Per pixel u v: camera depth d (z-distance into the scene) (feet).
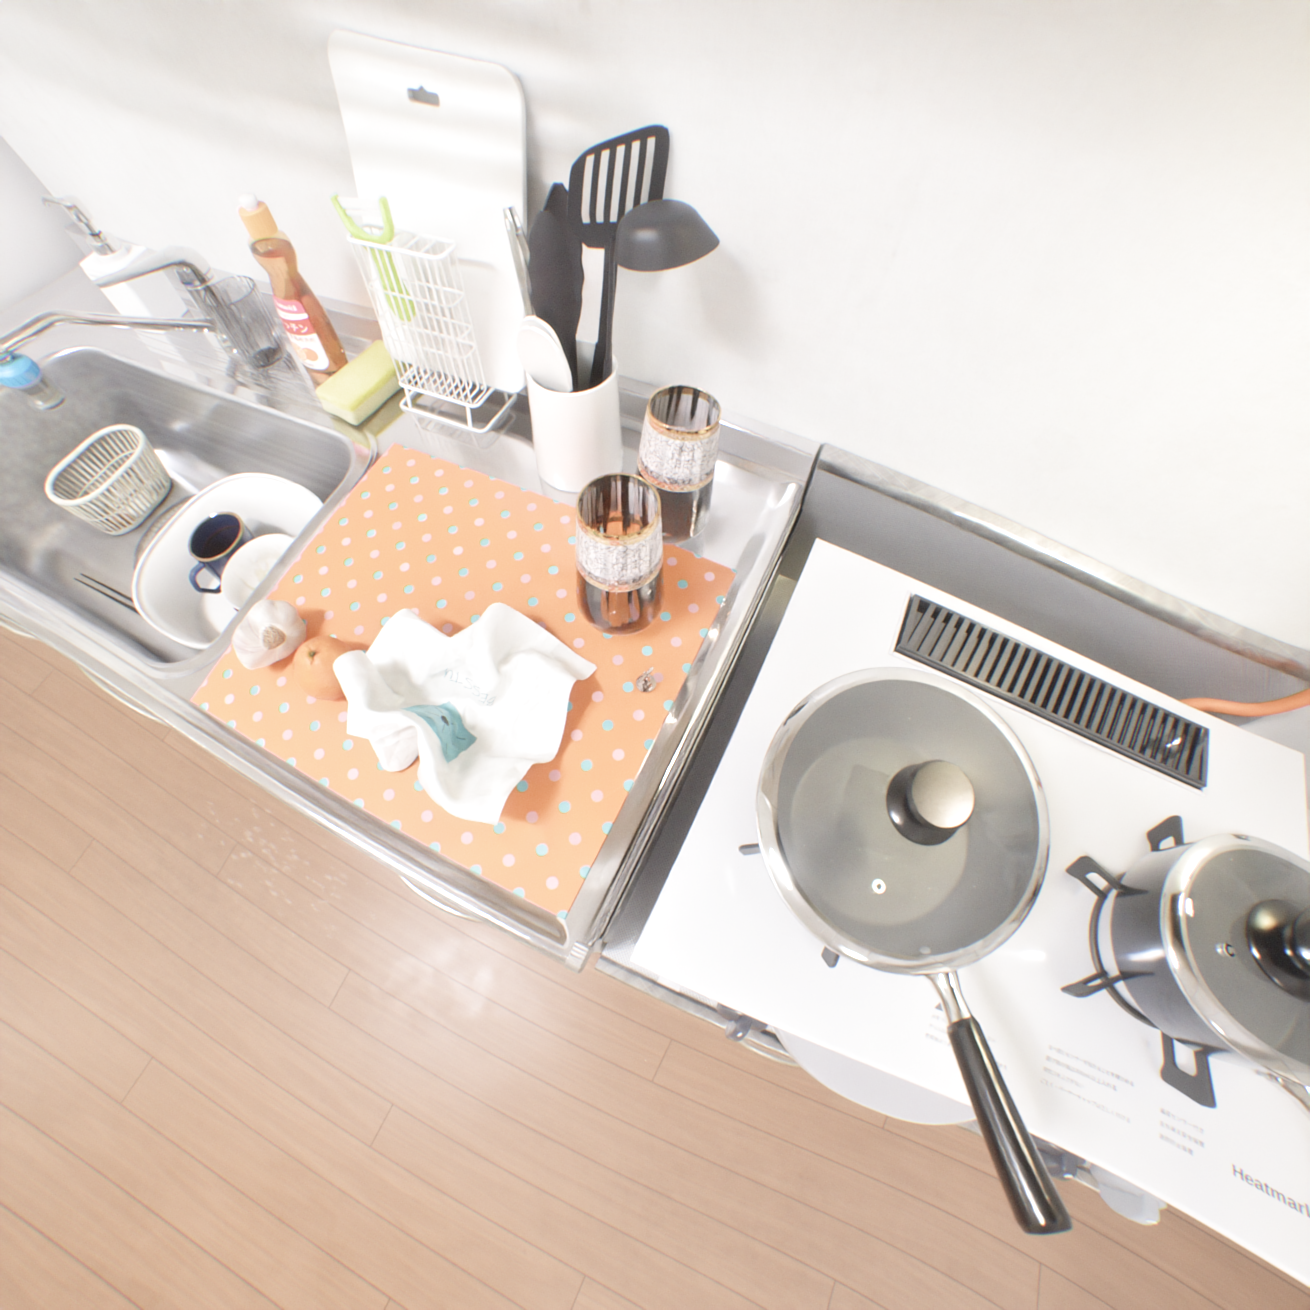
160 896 3.935
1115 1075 1.371
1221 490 1.477
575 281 1.680
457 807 1.487
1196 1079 1.284
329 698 1.722
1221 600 1.743
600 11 1.218
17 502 2.594
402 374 2.309
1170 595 1.814
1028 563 1.965
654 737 1.757
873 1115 3.475
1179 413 1.377
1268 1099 1.354
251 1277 3.065
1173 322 1.232
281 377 2.400
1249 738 1.767
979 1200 3.261
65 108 2.143
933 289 1.431
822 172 1.311
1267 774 1.716
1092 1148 1.305
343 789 1.675
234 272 2.511
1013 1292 3.086
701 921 1.549
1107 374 1.388
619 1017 3.739
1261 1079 1.371
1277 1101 1.353
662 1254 3.150
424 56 1.418
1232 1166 1.297
